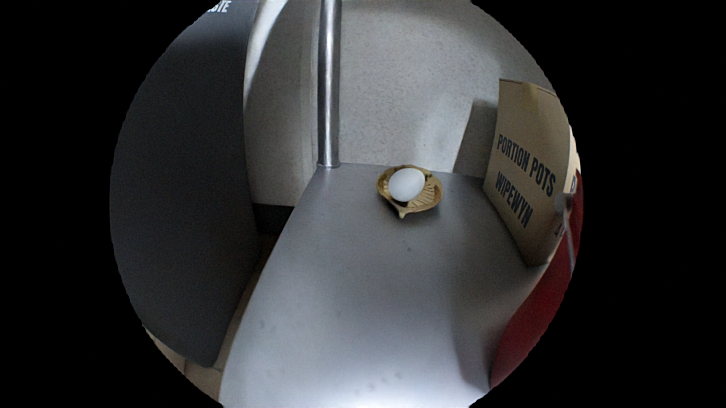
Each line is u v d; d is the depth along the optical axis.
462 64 0.303
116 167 0.069
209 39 0.154
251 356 0.109
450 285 0.174
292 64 0.354
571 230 0.051
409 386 0.091
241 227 0.409
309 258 0.207
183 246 0.221
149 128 0.123
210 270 0.291
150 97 0.100
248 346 0.116
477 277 0.177
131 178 0.107
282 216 0.568
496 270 0.181
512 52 0.219
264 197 0.549
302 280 0.183
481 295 0.156
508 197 0.249
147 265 0.134
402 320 0.147
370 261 0.206
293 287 0.175
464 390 0.069
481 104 0.346
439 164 0.445
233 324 0.335
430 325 0.139
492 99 0.330
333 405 0.079
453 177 0.389
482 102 0.342
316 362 0.114
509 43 0.200
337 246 0.224
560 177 0.111
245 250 0.431
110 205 0.061
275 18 0.279
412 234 0.241
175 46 0.087
